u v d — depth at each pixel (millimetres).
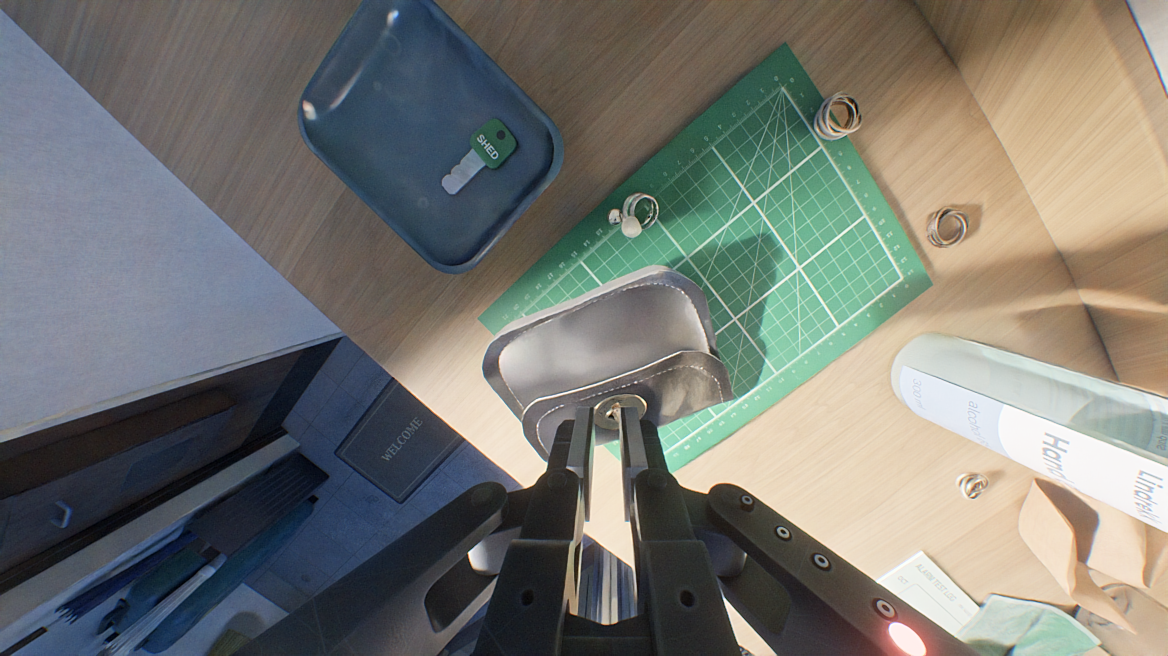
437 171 159
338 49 132
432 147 156
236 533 952
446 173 159
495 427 204
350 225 172
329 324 784
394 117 152
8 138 193
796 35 142
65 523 504
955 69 142
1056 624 237
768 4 139
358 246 175
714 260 169
